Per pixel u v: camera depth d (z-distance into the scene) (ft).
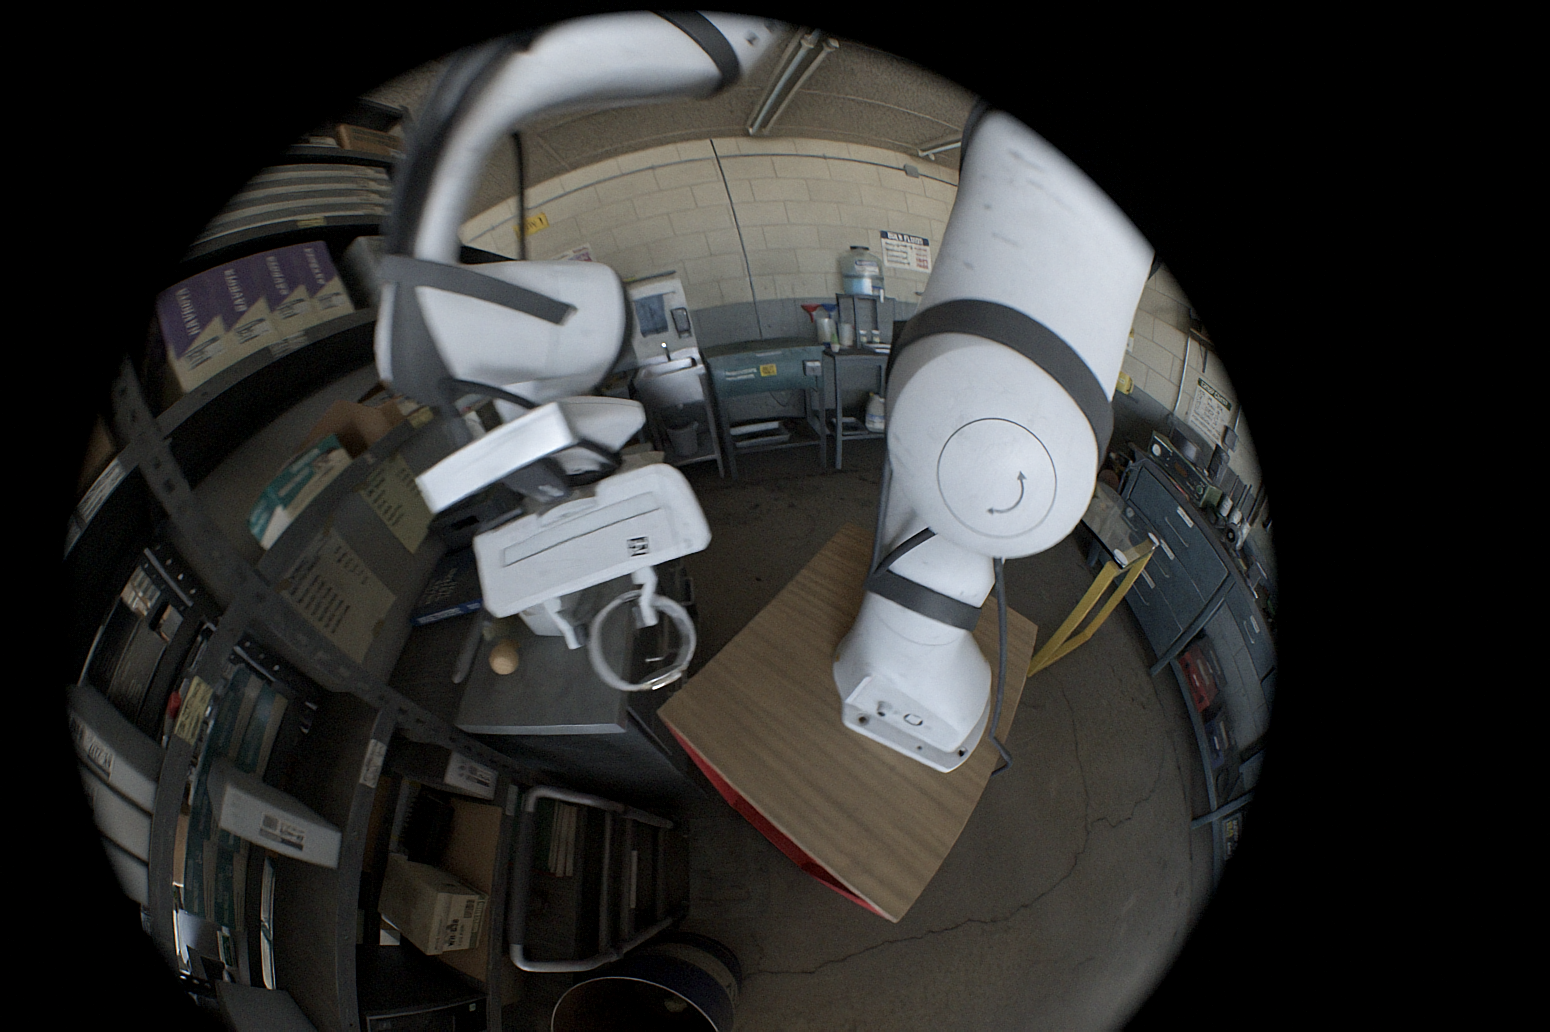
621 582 1.973
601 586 1.998
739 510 7.025
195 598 0.589
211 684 0.414
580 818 2.788
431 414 1.591
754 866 3.173
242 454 0.794
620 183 3.217
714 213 3.901
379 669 1.998
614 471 0.965
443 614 2.240
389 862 1.306
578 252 4.648
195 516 0.331
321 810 0.917
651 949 2.212
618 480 0.796
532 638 1.888
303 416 1.207
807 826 0.985
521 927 1.110
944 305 0.217
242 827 0.387
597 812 3.832
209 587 0.658
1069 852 1.616
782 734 1.214
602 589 1.979
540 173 2.484
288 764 3.339
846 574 1.581
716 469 8.344
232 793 0.401
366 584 1.947
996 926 1.635
